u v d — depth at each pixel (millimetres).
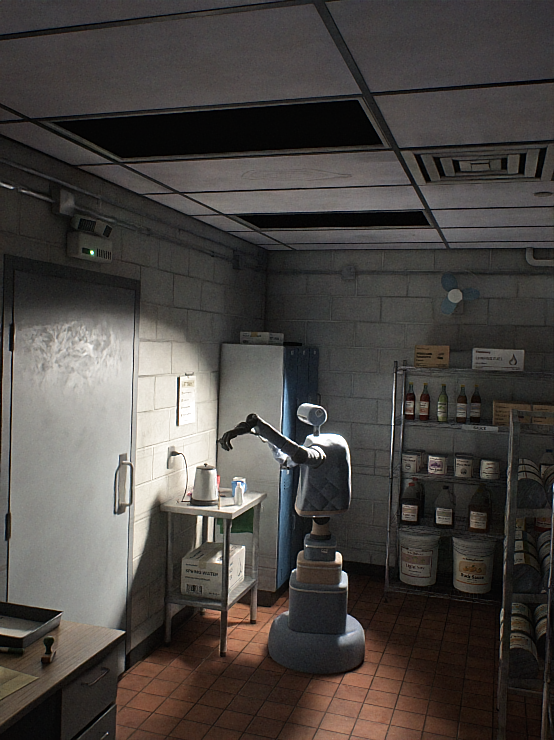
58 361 3158
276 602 4990
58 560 3226
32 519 3031
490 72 1951
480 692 3779
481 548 4949
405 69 1952
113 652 2522
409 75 1993
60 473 3210
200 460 4723
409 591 5312
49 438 3120
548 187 3275
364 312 5600
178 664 3982
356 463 5650
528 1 1551
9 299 2826
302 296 5753
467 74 1971
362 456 5633
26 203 2907
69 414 3257
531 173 3014
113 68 2018
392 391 5547
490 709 3603
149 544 4078
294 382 5040
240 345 4899
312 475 3979
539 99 2147
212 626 4530
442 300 5412
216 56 1908
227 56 1906
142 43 1841
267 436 3565
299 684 3797
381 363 5568
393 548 5575
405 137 2581
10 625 2583
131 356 3776
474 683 3879
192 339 4516
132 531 3870
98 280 3436
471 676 3961
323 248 5605
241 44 1826
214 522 5008
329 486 3964
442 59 1876
